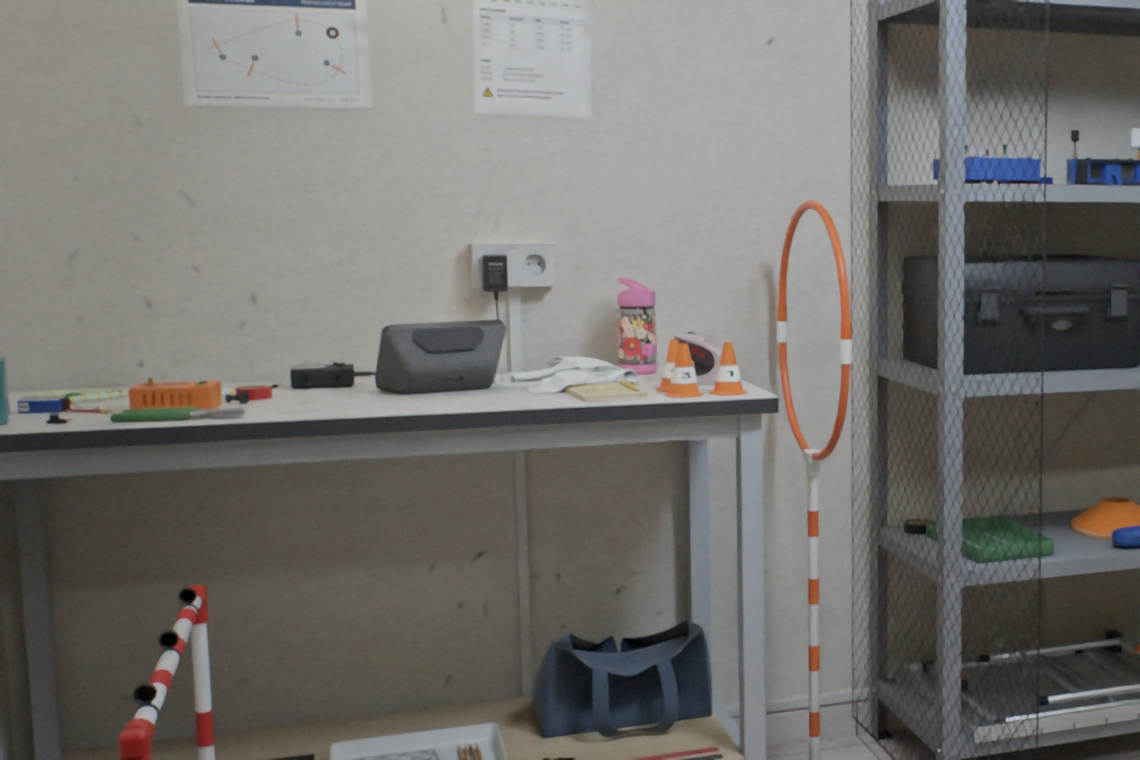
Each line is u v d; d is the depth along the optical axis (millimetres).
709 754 2435
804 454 2652
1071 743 2972
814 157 2833
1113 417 3164
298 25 2459
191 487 2486
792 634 2941
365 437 2140
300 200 2494
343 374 2414
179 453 2048
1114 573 3215
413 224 2569
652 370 2636
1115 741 2984
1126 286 2710
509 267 2597
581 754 2432
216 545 2512
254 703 2568
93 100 2359
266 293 2492
